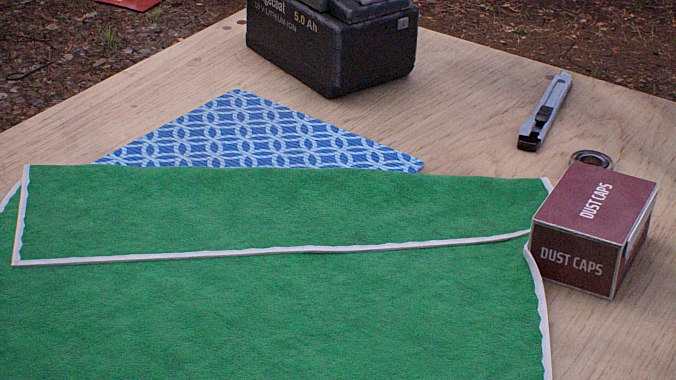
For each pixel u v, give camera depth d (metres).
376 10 0.876
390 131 0.861
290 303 0.677
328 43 0.875
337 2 0.869
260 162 0.810
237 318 0.662
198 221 0.738
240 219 0.742
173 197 0.760
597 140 0.863
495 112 0.893
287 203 0.759
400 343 0.651
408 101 0.903
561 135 0.867
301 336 0.652
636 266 0.727
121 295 0.673
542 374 0.634
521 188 0.785
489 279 0.706
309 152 0.825
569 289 0.704
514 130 0.870
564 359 0.648
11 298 0.666
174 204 0.753
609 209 0.707
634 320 0.681
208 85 0.911
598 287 0.695
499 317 0.675
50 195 0.756
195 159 0.810
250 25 0.958
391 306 0.679
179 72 0.928
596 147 0.854
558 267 0.702
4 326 0.645
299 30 0.902
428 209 0.765
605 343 0.662
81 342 0.636
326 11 0.885
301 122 0.862
